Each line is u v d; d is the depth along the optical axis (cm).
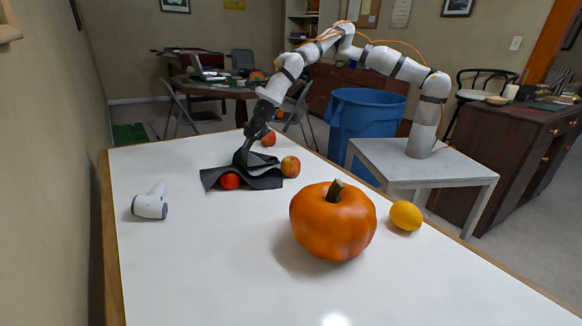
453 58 280.9
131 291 51.2
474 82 259.4
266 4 491.8
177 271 55.9
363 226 54.9
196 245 62.8
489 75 257.7
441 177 94.6
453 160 108.6
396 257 62.8
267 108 85.4
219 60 372.6
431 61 300.5
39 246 39.3
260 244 64.2
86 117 133.0
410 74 101.2
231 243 64.0
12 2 59.6
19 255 33.0
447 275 58.8
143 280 53.6
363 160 110.4
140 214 68.6
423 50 305.2
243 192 84.1
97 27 378.3
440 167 102.0
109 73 408.3
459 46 273.6
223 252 61.3
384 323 48.2
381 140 125.0
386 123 201.9
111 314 47.3
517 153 154.7
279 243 64.9
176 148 111.2
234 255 60.7
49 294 38.3
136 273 55.0
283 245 64.3
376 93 241.6
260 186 87.0
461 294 54.5
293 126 380.0
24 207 37.9
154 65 436.2
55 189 53.9
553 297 55.3
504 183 163.7
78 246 59.1
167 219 70.6
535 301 54.0
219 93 211.5
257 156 86.3
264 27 508.0
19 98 47.7
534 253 174.2
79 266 55.9
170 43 435.2
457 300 53.2
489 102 164.5
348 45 106.1
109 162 97.2
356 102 193.6
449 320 49.3
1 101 39.9
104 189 82.0
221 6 452.7
